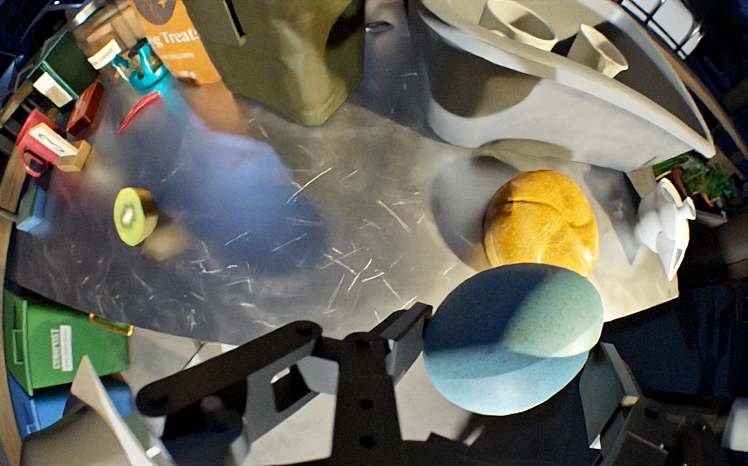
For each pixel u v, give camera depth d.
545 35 0.190
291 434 0.874
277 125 0.240
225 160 0.228
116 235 0.204
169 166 0.226
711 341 0.955
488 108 0.165
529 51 0.097
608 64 0.189
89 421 0.215
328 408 0.916
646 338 0.999
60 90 0.201
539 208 0.173
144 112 0.248
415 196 0.225
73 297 0.179
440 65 0.154
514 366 0.066
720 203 0.512
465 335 0.077
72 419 0.191
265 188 0.222
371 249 0.212
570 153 0.218
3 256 0.330
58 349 0.449
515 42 0.098
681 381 0.890
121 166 0.226
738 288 0.635
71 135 0.243
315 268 0.206
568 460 0.826
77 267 0.190
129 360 0.885
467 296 0.086
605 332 1.015
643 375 0.935
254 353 0.061
